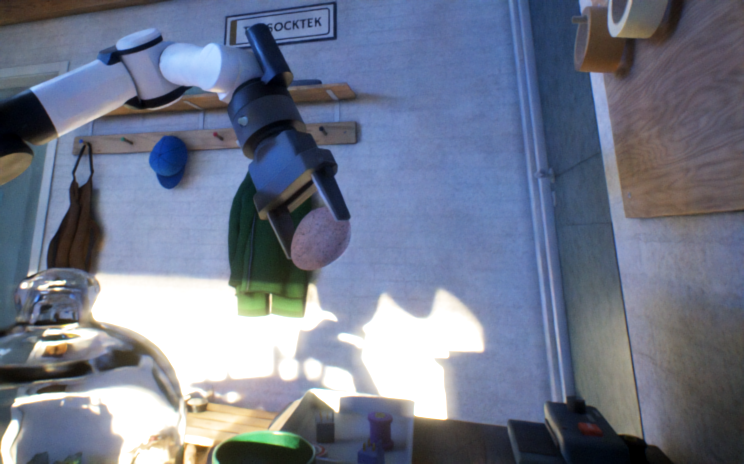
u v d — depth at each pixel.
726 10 0.464
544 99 1.685
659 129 0.628
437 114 2.015
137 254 2.286
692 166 0.549
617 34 0.599
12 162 0.705
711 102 0.501
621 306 1.017
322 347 1.924
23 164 0.730
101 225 2.388
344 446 0.695
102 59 0.799
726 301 0.532
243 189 2.138
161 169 2.210
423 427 0.776
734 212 0.506
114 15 2.711
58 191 2.523
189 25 2.531
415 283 1.877
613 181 0.876
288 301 1.966
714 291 0.556
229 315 2.074
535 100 1.769
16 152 0.692
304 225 0.517
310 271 2.014
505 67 1.977
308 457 0.545
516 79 1.952
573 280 1.422
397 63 2.125
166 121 2.424
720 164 0.492
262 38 0.627
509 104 1.936
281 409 1.913
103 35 2.699
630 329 0.839
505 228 1.828
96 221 2.403
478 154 1.925
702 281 0.582
